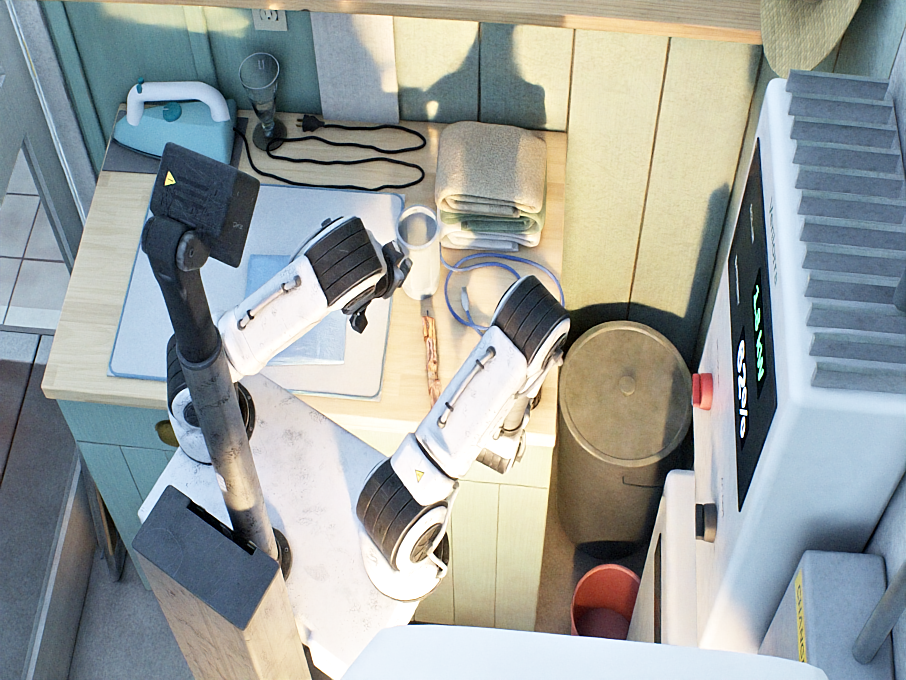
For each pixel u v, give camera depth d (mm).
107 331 2166
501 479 2217
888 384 1104
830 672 1190
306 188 2309
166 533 1465
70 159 2579
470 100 2345
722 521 1460
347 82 2321
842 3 1421
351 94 2344
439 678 589
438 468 1501
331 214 2277
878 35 1415
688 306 2752
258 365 1602
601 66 2242
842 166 1246
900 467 1182
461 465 1502
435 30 2221
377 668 597
